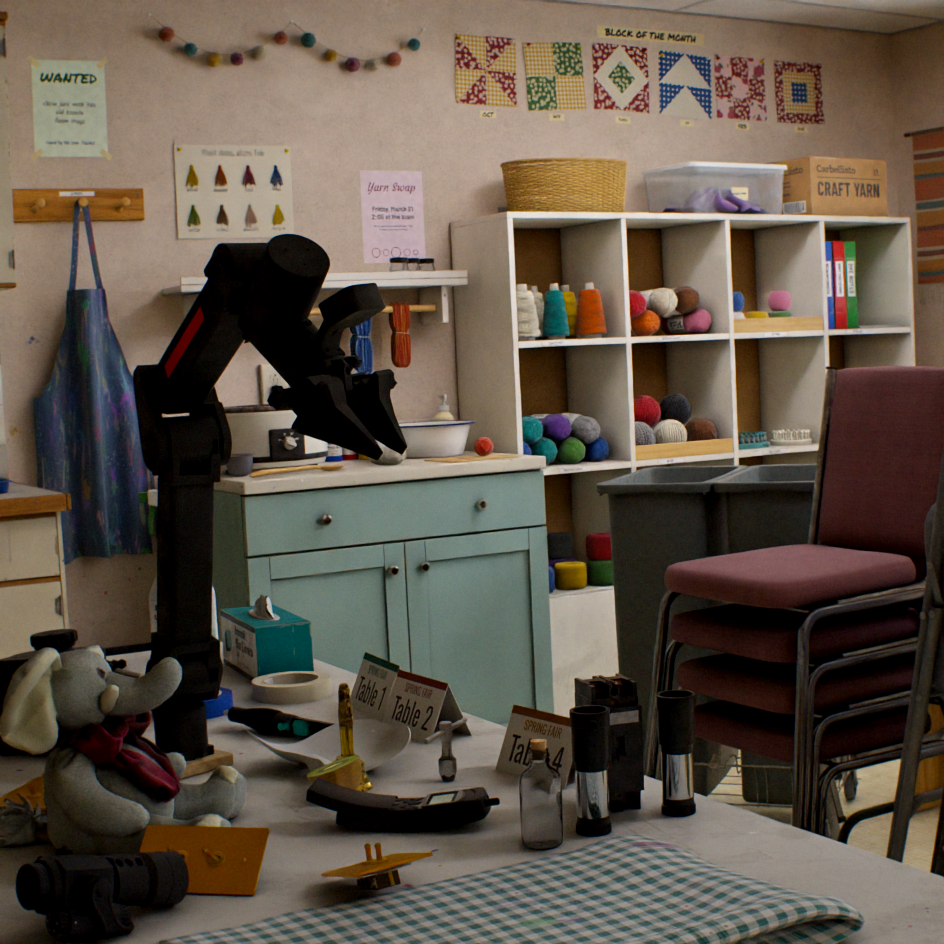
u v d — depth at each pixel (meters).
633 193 5.277
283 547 4.105
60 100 4.318
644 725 3.786
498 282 4.702
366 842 1.520
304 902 1.354
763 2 5.199
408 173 4.861
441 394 4.861
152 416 1.712
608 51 5.198
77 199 4.341
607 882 1.338
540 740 1.479
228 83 4.560
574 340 4.763
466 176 4.963
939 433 3.109
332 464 4.528
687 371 5.260
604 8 5.187
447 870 1.426
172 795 1.505
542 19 5.072
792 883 1.340
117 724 1.521
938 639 2.612
